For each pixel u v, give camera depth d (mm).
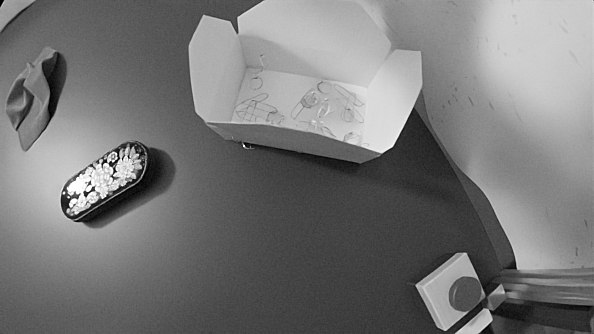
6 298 295
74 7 451
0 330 273
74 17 442
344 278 343
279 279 341
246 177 370
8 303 293
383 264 348
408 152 385
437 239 357
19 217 336
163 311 323
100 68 407
